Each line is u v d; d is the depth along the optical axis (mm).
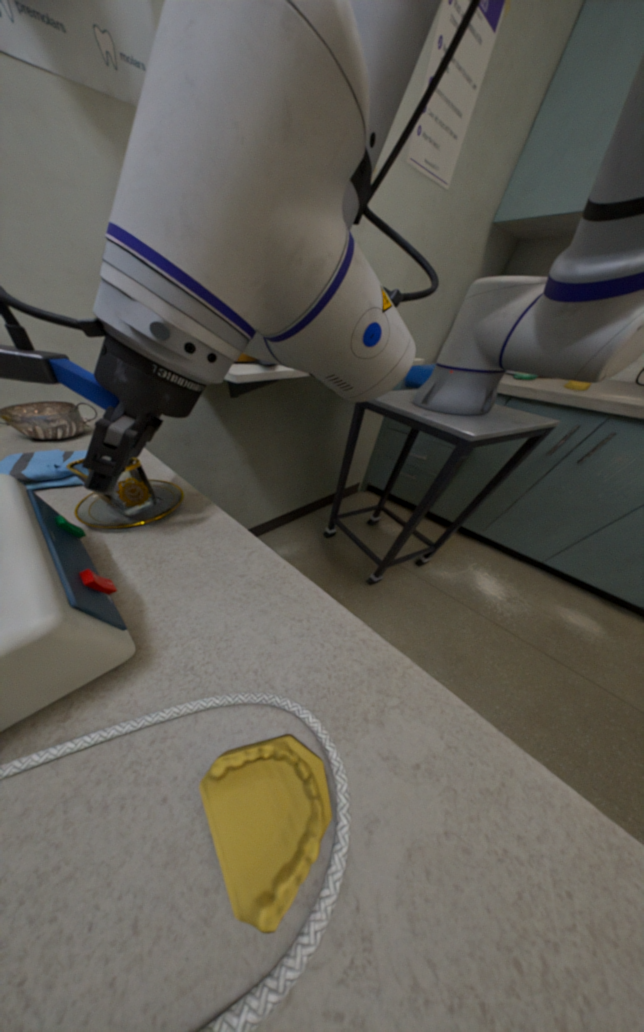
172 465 804
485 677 887
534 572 1278
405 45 197
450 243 869
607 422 814
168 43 108
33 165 360
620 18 610
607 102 672
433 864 123
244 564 263
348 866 121
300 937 105
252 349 324
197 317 166
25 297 430
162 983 99
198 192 129
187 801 135
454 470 606
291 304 184
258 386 646
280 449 1048
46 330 467
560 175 773
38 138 350
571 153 743
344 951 105
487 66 598
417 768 149
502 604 1123
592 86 673
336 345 221
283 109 116
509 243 1042
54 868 117
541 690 863
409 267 836
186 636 203
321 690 178
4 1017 93
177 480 386
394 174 633
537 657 949
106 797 135
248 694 169
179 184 127
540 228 931
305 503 1476
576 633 1031
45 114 342
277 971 99
